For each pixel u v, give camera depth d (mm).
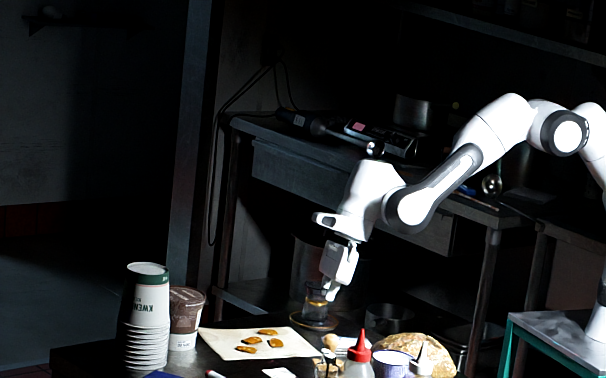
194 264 5229
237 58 5053
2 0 5753
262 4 5057
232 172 5107
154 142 6599
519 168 4727
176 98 6611
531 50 5073
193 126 5049
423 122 4926
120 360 2628
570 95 4993
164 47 6458
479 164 2990
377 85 5590
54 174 6233
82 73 6166
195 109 5026
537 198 4581
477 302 4444
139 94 6440
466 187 4510
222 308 5290
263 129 4913
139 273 2569
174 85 6576
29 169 6125
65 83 6117
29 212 6191
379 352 2617
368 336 3039
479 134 3010
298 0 5182
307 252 5180
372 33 5538
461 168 2969
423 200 2933
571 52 4585
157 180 6690
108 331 5311
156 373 2585
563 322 3461
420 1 5033
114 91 6328
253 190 5333
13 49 5868
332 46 5395
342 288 5220
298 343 2914
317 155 4760
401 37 5467
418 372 2468
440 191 2952
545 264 5191
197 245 5209
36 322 5262
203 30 4929
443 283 5535
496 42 5170
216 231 5260
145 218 6703
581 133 3059
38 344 5061
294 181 4866
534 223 4447
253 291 5288
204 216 5188
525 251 5242
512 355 3481
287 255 5596
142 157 6575
